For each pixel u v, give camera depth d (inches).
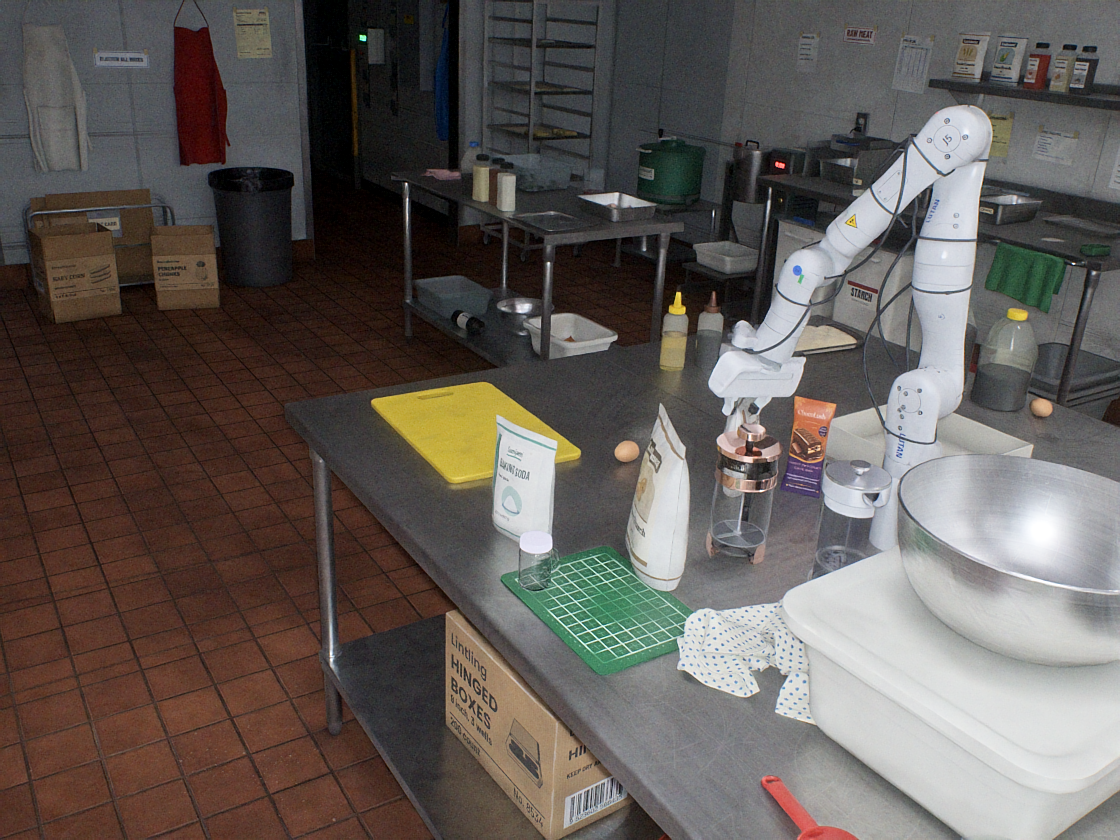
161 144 245.52
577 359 104.96
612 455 83.75
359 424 87.33
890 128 223.16
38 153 229.31
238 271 248.74
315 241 295.80
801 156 226.99
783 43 245.34
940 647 48.63
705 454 84.73
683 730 52.95
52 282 215.16
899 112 220.59
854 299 203.95
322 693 109.89
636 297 256.50
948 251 63.44
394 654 100.58
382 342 216.46
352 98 359.28
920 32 212.72
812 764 51.02
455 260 282.66
